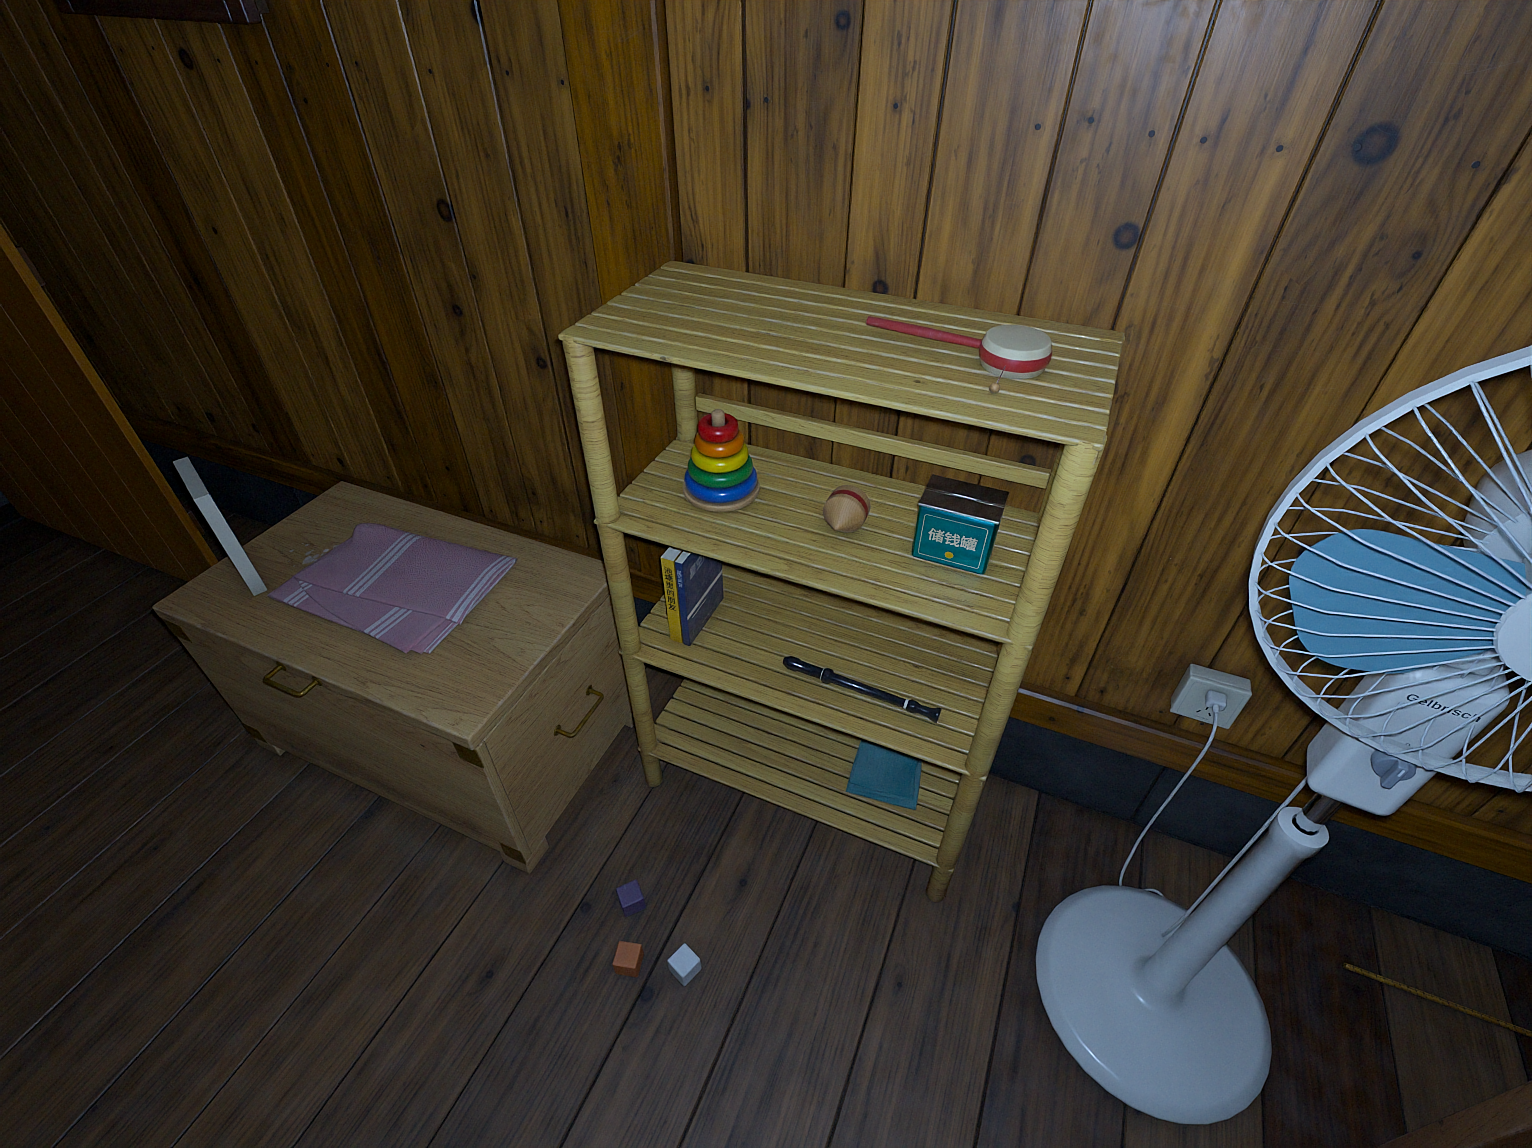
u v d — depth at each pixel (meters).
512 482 1.581
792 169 0.956
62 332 1.437
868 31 0.831
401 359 1.485
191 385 1.865
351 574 1.329
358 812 1.467
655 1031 1.179
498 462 1.559
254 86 1.219
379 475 1.773
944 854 1.227
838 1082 1.127
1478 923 1.256
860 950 1.270
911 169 0.899
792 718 1.487
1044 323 0.901
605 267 1.132
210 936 1.290
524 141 1.083
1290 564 1.008
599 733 1.476
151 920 1.310
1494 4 0.637
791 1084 1.125
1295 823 0.858
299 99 1.199
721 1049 1.164
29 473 1.937
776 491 1.122
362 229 1.315
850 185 0.942
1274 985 1.228
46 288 1.863
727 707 1.508
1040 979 1.218
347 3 1.063
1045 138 0.824
